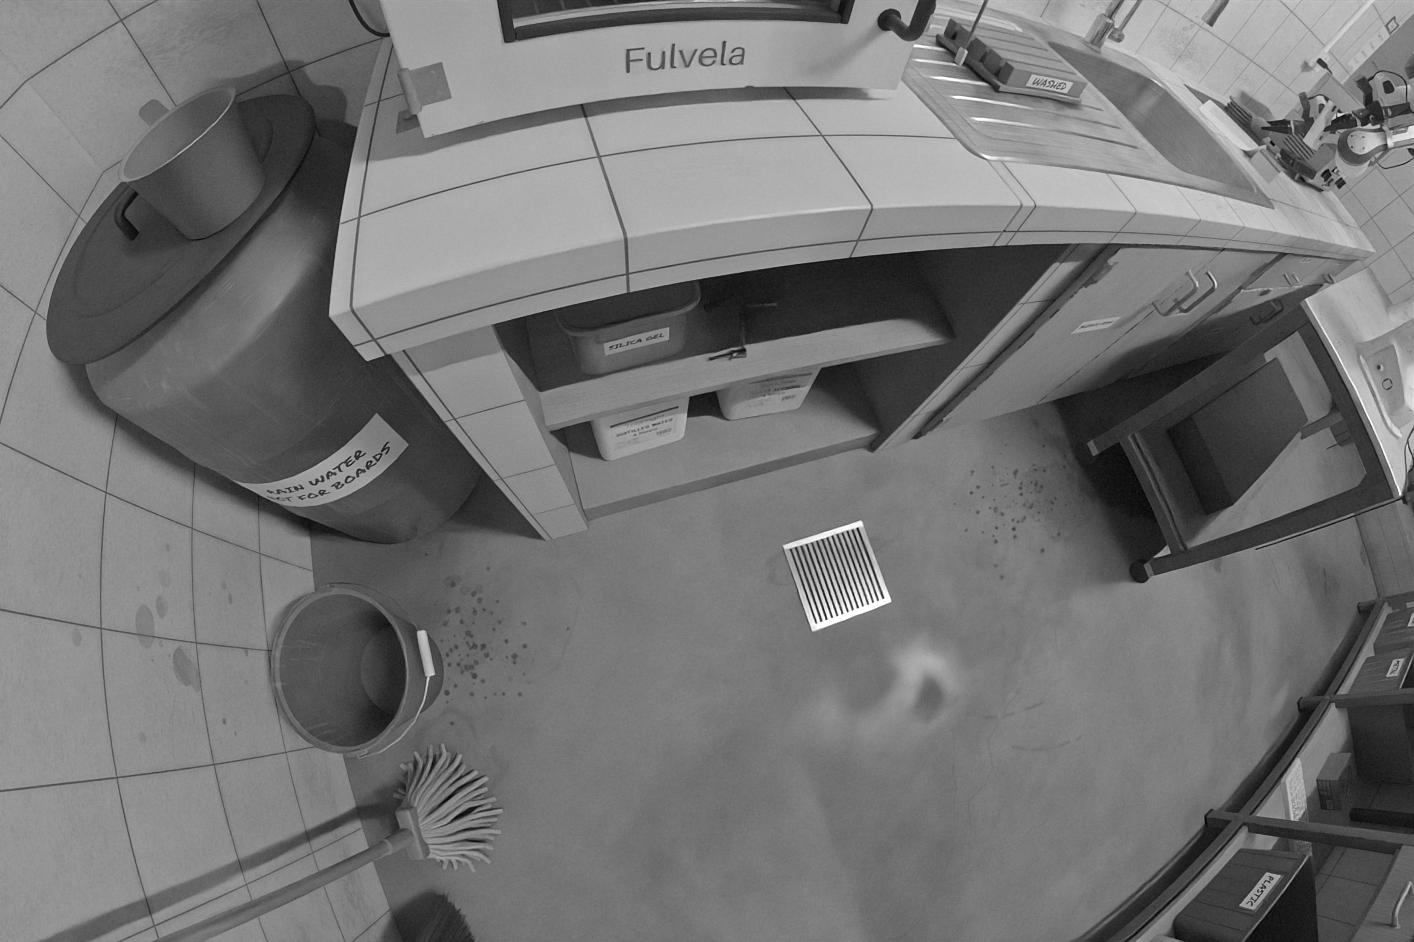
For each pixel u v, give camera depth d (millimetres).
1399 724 680
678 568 1105
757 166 376
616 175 360
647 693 1012
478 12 258
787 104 416
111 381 365
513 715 971
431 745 923
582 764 951
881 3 318
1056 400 1352
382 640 986
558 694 995
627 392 734
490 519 1105
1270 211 571
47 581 325
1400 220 995
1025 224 434
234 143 309
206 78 419
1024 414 1321
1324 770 809
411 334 353
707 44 337
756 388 1007
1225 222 493
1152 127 765
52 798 237
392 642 987
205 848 431
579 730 974
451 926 753
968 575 1149
